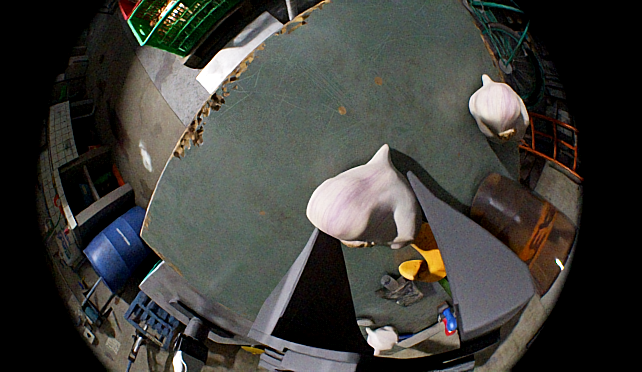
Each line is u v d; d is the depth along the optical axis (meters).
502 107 0.051
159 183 0.123
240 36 0.572
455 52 0.076
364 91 0.097
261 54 0.088
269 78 0.094
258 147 0.112
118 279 0.540
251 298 0.181
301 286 0.071
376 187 0.076
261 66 0.091
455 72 0.083
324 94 0.098
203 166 0.117
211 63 0.618
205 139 0.109
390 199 0.073
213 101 0.099
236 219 0.134
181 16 0.314
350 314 0.083
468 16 0.052
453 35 0.069
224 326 0.296
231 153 0.113
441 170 0.115
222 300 0.190
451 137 0.104
